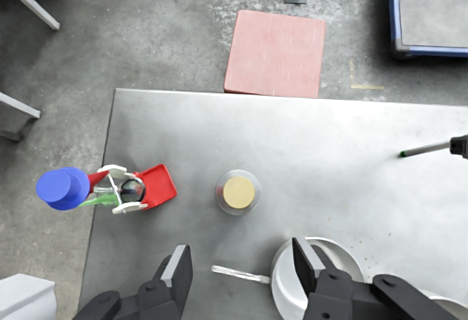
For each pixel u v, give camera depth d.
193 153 0.395
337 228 0.364
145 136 0.403
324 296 0.081
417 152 0.347
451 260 0.349
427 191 0.369
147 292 0.101
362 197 0.371
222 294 0.353
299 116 0.399
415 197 0.368
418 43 0.991
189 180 0.387
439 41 0.989
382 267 0.351
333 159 0.383
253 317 0.346
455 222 0.359
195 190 0.383
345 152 0.385
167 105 0.412
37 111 1.192
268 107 0.404
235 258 0.362
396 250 0.355
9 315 0.291
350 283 0.093
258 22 0.755
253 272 0.357
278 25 0.750
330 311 0.074
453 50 0.983
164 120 0.407
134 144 0.402
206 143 0.397
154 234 0.373
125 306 0.101
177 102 0.412
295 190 0.377
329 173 0.380
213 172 0.387
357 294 0.094
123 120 0.410
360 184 0.375
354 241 0.360
